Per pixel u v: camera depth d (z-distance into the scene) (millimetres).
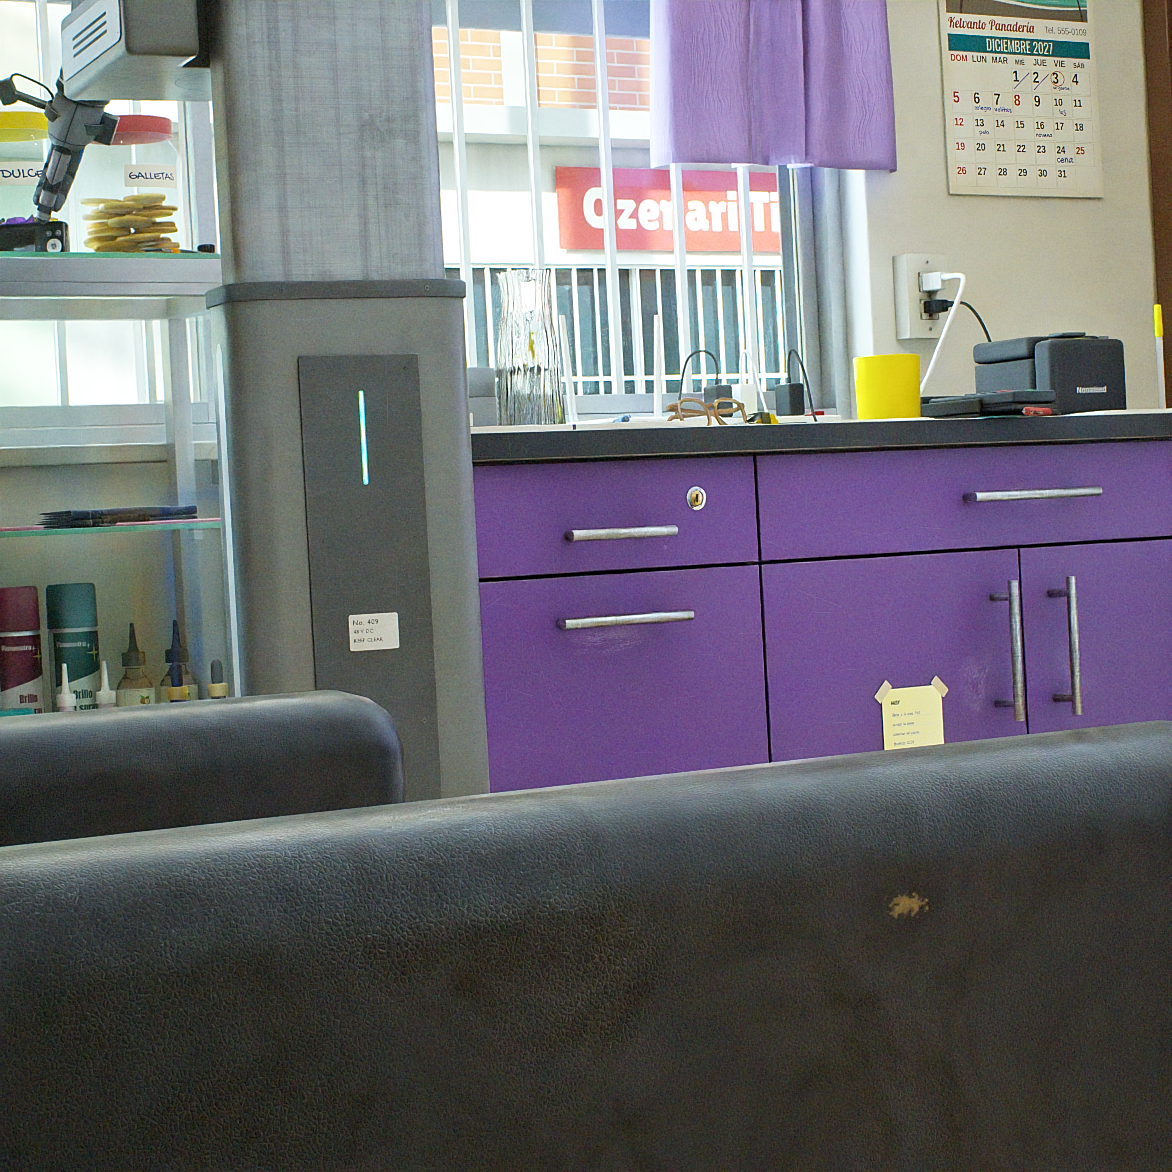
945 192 4138
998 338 4190
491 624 3059
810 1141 757
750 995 747
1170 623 3603
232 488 2532
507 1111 706
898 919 774
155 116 3264
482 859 709
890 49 4086
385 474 2551
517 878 712
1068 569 3510
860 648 3332
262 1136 669
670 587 3186
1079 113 4272
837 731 3312
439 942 696
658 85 3864
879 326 4069
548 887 716
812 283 4112
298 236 2538
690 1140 736
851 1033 765
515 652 3075
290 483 2519
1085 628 3524
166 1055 656
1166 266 4331
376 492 2548
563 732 3107
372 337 2549
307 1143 676
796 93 3946
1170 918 829
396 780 1322
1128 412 3594
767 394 4066
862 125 4000
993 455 3447
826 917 760
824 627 3304
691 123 3855
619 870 728
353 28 2558
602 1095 721
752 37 3916
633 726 3157
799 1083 755
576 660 3117
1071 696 3466
